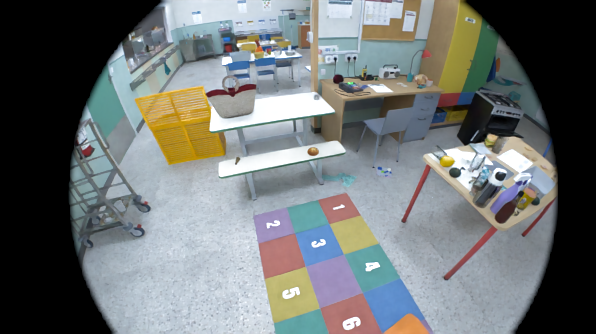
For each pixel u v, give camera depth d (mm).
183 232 1831
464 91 2822
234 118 1976
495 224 1013
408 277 1541
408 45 2600
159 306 1363
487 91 2521
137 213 1983
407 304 1391
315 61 2413
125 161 2647
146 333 1220
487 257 1629
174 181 2331
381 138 2733
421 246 1730
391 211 2008
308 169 2474
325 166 2515
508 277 1486
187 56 6941
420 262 1626
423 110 2569
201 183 2303
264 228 1859
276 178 2359
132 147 2905
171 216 1962
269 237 1792
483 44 2357
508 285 1438
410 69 2672
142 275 1522
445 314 1334
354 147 2811
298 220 1922
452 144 2900
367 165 2527
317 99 2278
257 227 1867
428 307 1376
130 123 3019
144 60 3800
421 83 2491
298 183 2298
